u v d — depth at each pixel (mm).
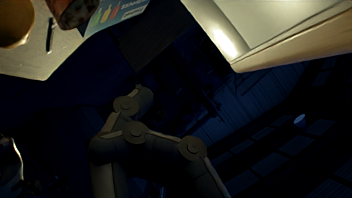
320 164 6562
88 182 2792
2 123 2107
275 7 98
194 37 7579
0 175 301
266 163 9141
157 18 1157
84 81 3364
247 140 13326
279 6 95
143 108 169
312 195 5475
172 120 14891
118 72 4454
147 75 7325
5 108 1944
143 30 1162
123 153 128
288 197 6091
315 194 5400
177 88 6046
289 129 10637
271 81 15290
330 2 61
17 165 351
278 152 9268
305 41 93
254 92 15206
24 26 238
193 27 6017
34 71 544
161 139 135
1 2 202
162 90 14875
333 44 74
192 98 14969
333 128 8118
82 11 370
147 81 8446
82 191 2785
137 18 2012
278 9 97
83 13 370
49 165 2763
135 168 147
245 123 15159
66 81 2803
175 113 14905
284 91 15337
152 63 6068
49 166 2763
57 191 2663
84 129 4020
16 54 419
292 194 6103
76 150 3024
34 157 2655
